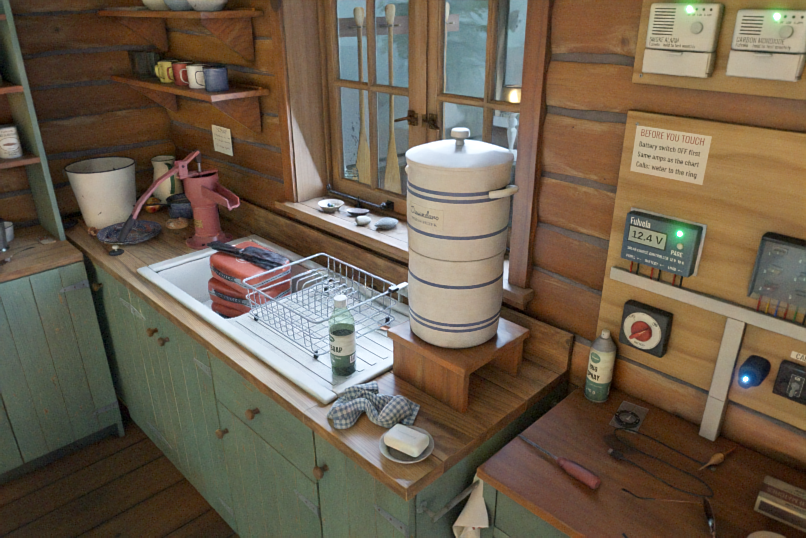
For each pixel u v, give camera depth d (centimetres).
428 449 125.8
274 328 169.9
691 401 135.7
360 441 130.8
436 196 125.6
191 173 224.0
